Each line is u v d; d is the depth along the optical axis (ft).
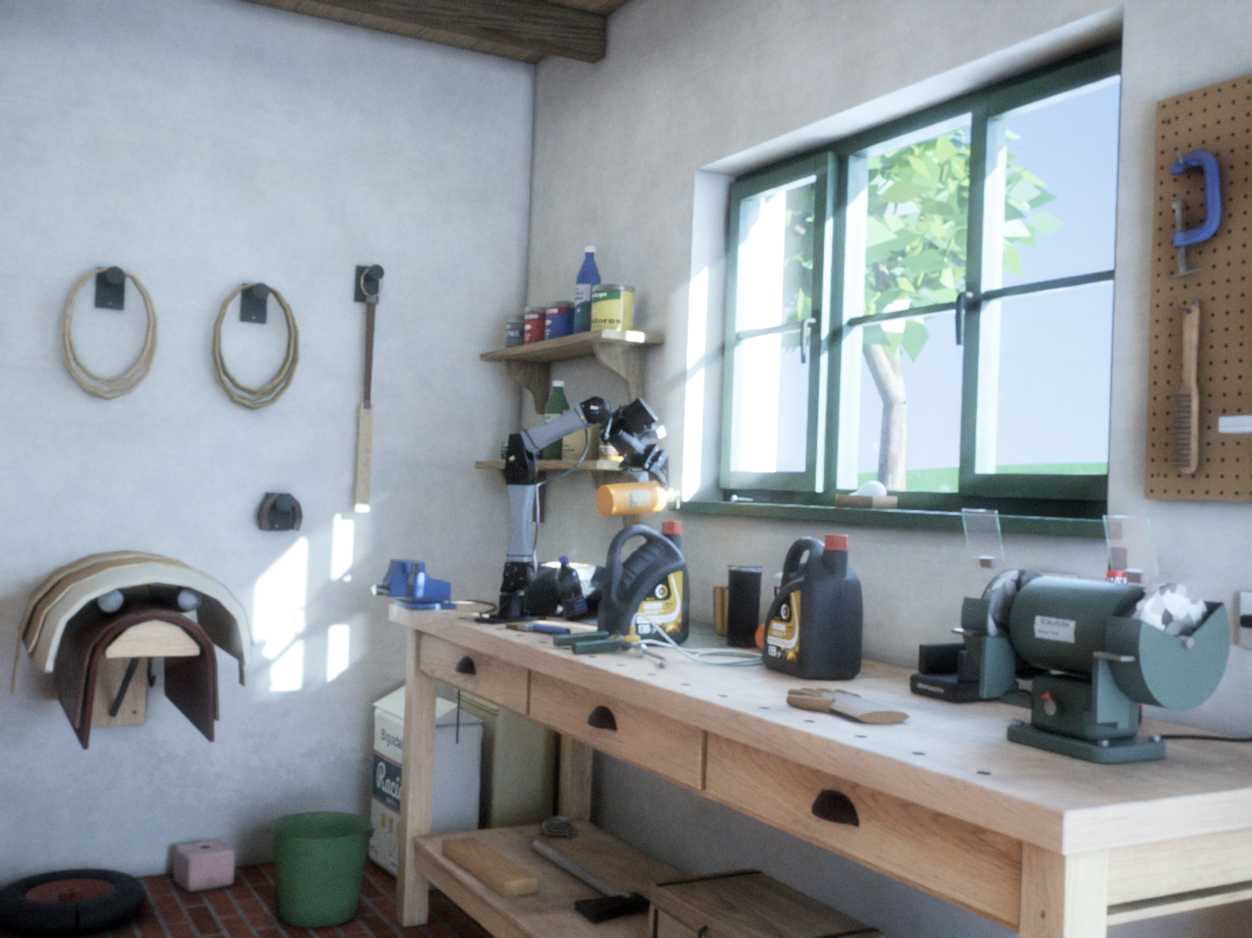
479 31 12.198
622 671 7.688
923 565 8.348
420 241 13.702
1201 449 6.461
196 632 10.189
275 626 12.964
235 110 12.756
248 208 12.821
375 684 13.475
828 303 9.959
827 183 9.953
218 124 12.676
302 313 13.088
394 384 13.566
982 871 5.172
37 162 11.883
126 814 12.279
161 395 12.423
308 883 11.067
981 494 8.331
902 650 8.493
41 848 11.917
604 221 12.655
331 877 11.110
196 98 12.574
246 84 12.808
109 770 12.203
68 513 12.021
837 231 9.999
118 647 9.968
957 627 8.046
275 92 12.948
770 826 9.730
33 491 11.875
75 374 11.863
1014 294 8.181
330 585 13.238
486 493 14.082
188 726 12.555
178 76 12.491
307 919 11.102
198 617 12.276
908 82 8.689
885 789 5.444
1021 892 4.938
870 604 8.804
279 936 10.876
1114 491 7.016
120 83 12.233
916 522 8.283
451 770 12.230
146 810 12.367
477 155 14.018
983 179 8.441
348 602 13.331
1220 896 5.528
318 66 13.161
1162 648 5.277
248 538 12.831
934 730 6.108
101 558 10.934
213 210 12.656
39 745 11.906
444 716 12.184
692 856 10.697
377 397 13.476
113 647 9.950
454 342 13.894
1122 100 7.084
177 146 12.488
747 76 10.470
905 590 8.492
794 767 6.322
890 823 5.676
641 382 11.784
